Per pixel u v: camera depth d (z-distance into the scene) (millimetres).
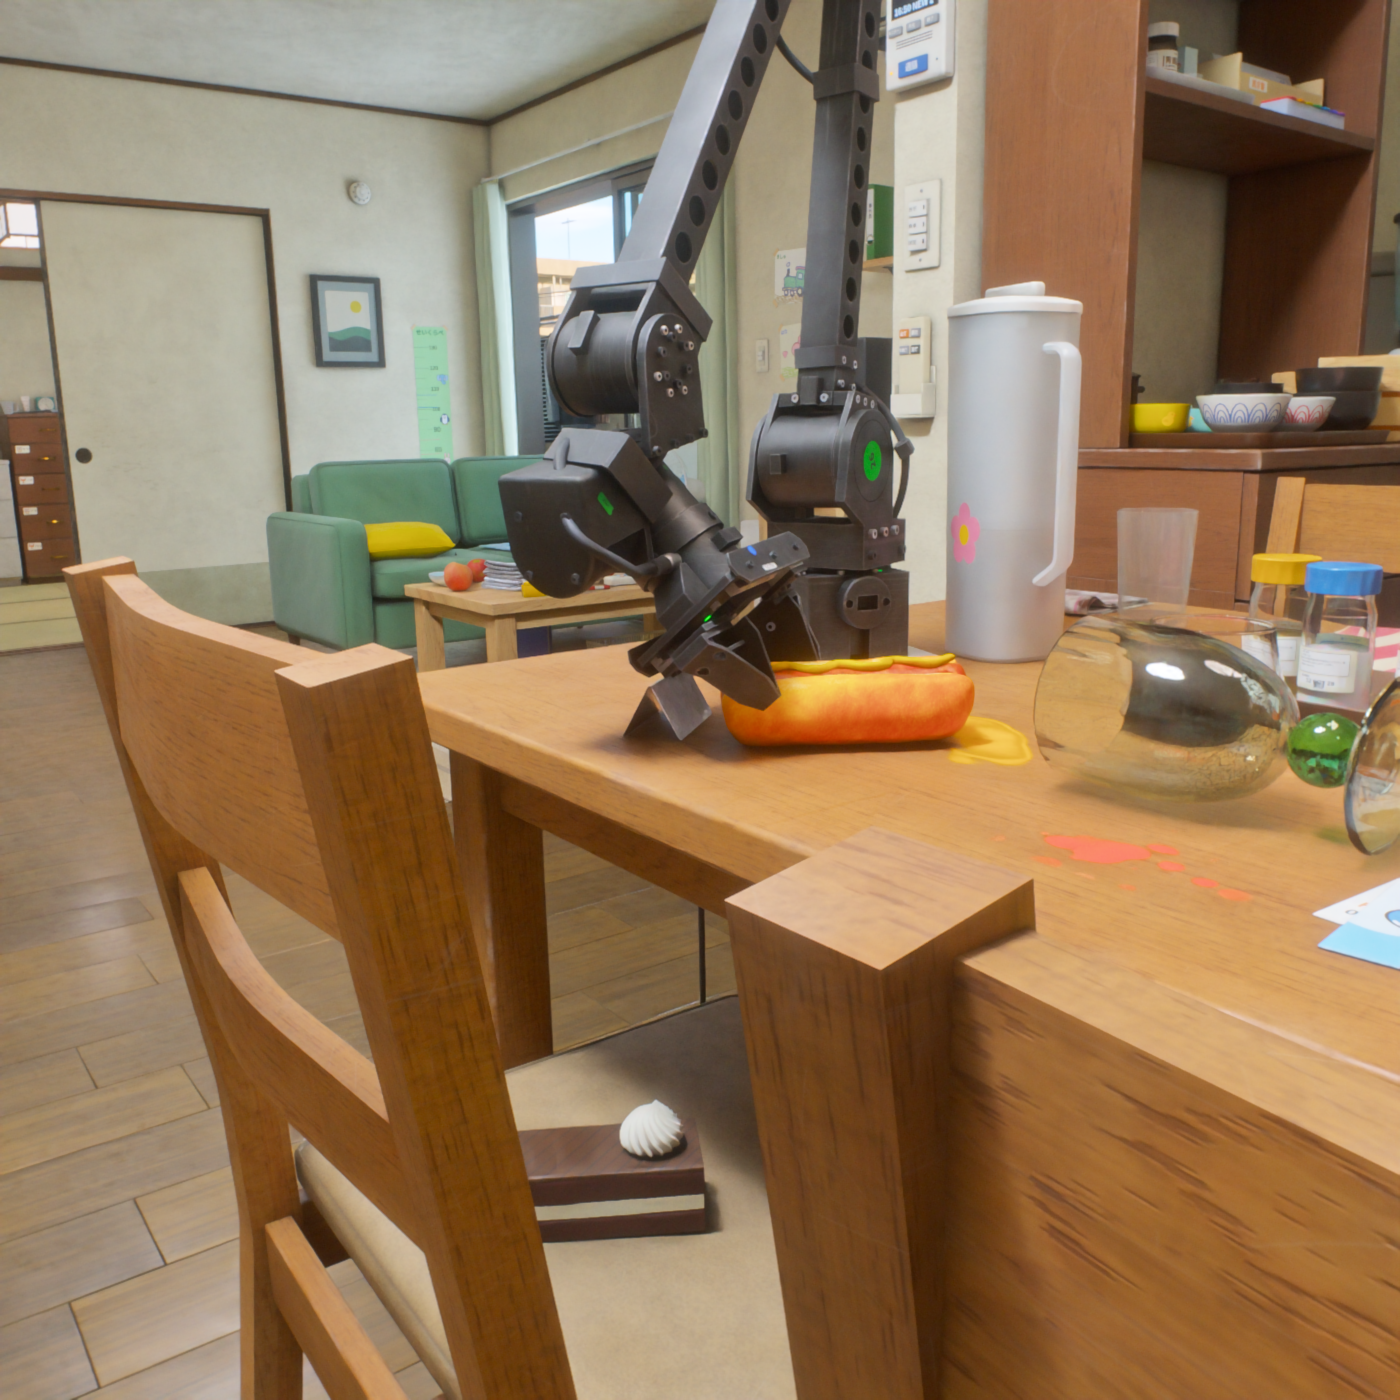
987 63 1721
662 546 713
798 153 4381
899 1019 164
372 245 5855
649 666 721
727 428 4873
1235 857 535
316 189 5656
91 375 5256
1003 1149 166
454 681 944
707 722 799
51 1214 1432
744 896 185
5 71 4854
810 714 708
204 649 454
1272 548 1388
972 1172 172
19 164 4937
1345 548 1337
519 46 4903
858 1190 179
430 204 5991
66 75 4983
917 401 1810
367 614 4266
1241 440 1543
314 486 4641
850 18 877
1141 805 610
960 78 1709
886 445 918
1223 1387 139
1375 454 1654
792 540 758
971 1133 171
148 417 5420
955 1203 176
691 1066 887
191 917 669
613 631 5525
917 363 1810
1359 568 744
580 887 2445
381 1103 460
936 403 1823
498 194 6011
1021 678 918
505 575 3399
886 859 190
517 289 6248
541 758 746
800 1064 182
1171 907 482
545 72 5272
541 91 5569
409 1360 1198
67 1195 1468
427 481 4867
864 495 897
